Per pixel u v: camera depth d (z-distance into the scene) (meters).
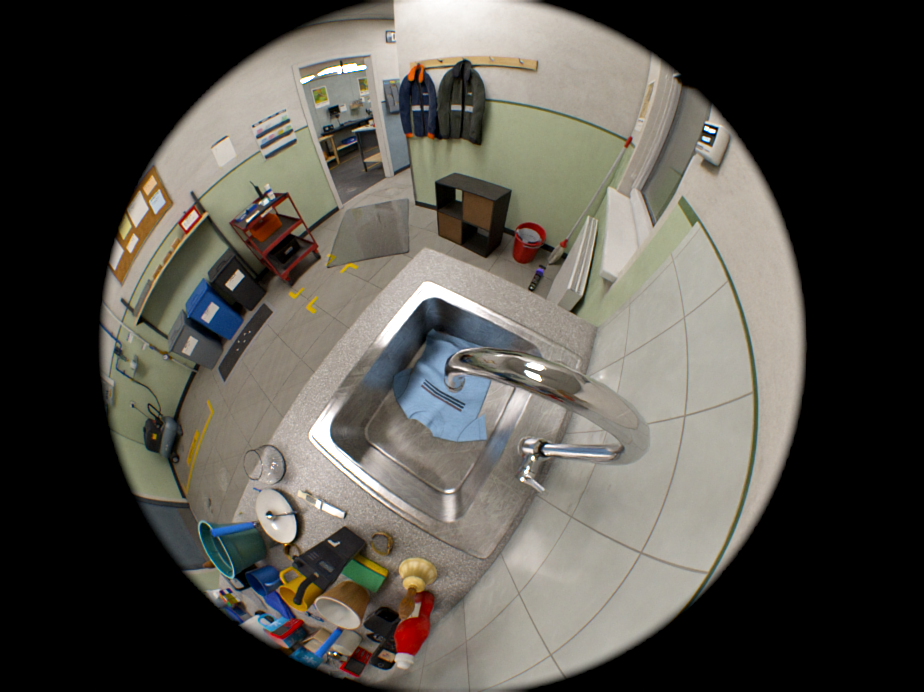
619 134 0.709
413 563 0.287
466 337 0.658
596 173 1.070
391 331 0.519
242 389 1.342
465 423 0.580
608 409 0.091
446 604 0.244
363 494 0.361
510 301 0.557
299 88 0.746
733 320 0.095
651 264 0.331
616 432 0.094
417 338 0.637
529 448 0.349
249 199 1.267
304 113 1.067
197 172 0.533
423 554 0.307
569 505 0.244
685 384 0.153
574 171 1.162
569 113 0.785
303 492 0.350
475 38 0.431
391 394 0.623
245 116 0.554
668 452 0.135
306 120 1.158
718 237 0.121
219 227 1.121
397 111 1.961
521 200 1.644
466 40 0.464
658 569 0.051
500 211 1.512
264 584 0.152
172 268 0.777
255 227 1.353
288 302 1.720
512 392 0.620
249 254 1.614
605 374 0.368
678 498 0.089
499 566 0.268
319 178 1.855
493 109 1.014
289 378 1.397
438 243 1.979
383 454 0.542
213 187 0.810
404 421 0.588
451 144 1.450
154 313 0.687
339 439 0.435
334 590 0.200
